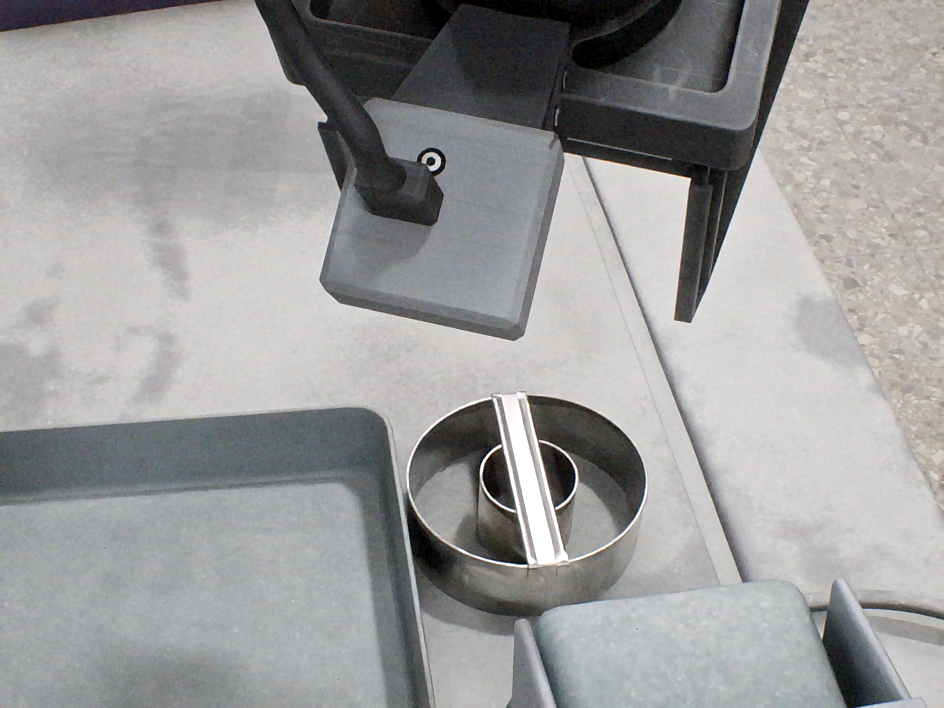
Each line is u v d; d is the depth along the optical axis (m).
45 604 0.507
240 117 0.706
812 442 0.569
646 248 0.642
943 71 2.232
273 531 0.534
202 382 0.586
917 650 0.503
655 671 0.385
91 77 0.724
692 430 0.572
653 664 0.387
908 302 1.864
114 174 0.673
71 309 0.611
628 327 0.616
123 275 0.626
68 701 0.481
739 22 0.334
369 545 0.531
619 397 0.589
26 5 0.745
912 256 1.927
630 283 0.632
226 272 0.630
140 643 0.498
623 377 0.597
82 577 0.516
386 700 0.487
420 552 0.521
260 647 0.499
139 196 0.663
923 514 0.546
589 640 0.391
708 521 0.546
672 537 0.542
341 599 0.515
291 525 0.536
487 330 0.287
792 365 0.597
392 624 0.508
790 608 0.401
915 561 0.530
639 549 0.538
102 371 0.587
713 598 0.402
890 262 1.916
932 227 1.970
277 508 0.541
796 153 2.068
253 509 0.540
